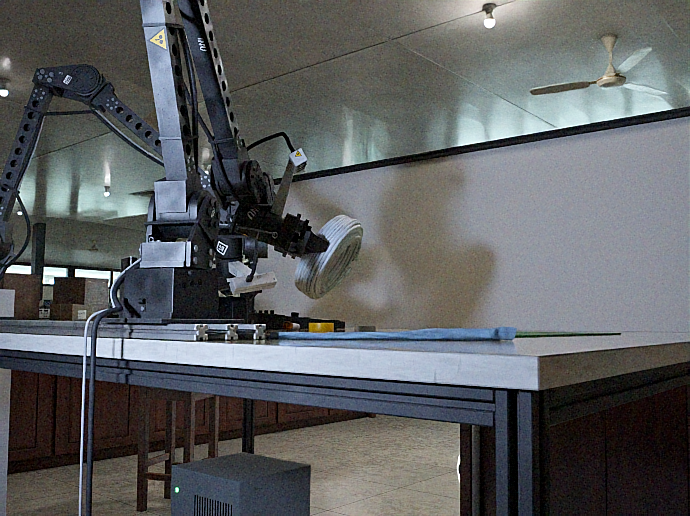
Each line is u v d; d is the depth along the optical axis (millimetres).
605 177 1791
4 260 1422
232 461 1855
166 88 910
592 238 1802
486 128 7375
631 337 1111
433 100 6449
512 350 616
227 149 1127
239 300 1462
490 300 1979
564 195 1860
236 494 1626
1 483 2393
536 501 529
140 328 879
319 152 8505
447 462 4365
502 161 1988
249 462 1844
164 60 899
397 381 615
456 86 6053
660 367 821
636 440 1844
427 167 2155
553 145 1891
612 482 1877
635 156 1745
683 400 1774
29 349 1044
